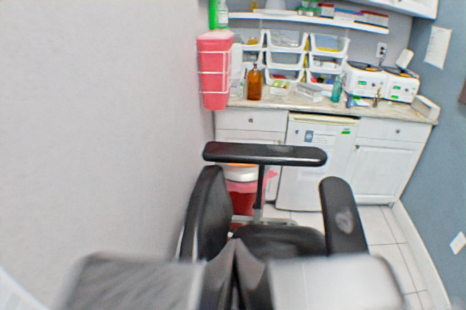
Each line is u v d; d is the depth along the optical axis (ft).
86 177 1.070
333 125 4.529
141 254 1.721
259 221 3.461
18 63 0.589
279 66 5.283
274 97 4.777
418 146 4.721
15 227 0.612
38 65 0.689
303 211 6.088
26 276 0.626
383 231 5.377
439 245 3.846
